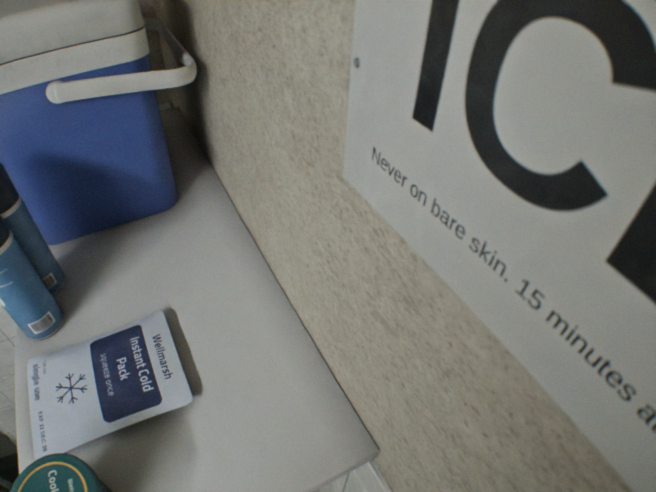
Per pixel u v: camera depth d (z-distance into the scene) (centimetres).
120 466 35.5
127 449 36.9
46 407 37.7
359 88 21.4
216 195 67.9
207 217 63.5
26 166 47.9
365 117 21.9
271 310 50.6
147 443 37.5
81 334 46.5
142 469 35.6
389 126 20.1
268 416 40.4
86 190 54.8
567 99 11.2
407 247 22.8
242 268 55.7
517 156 13.7
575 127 11.2
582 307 13.0
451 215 18.0
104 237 59.5
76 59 42.9
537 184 13.3
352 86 22.0
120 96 48.8
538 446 17.2
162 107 106.1
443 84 15.8
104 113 49.1
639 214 10.2
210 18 45.3
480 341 19.2
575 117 11.1
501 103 13.5
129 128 52.3
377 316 29.3
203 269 55.3
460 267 18.6
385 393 32.5
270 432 39.2
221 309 50.4
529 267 14.7
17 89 41.3
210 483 35.2
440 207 18.6
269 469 36.5
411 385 27.7
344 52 22.0
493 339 18.3
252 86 38.7
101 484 30.4
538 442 17.2
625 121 9.7
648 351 10.9
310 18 24.1
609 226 11.2
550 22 10.7
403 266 23.8
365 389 36.6
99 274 53.9
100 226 59.8
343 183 27.5
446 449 25.7
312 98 27.6
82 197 55.2
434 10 14.7
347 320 35.2
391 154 20.8
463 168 16.4
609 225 11.2
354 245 29.1
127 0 42.3
